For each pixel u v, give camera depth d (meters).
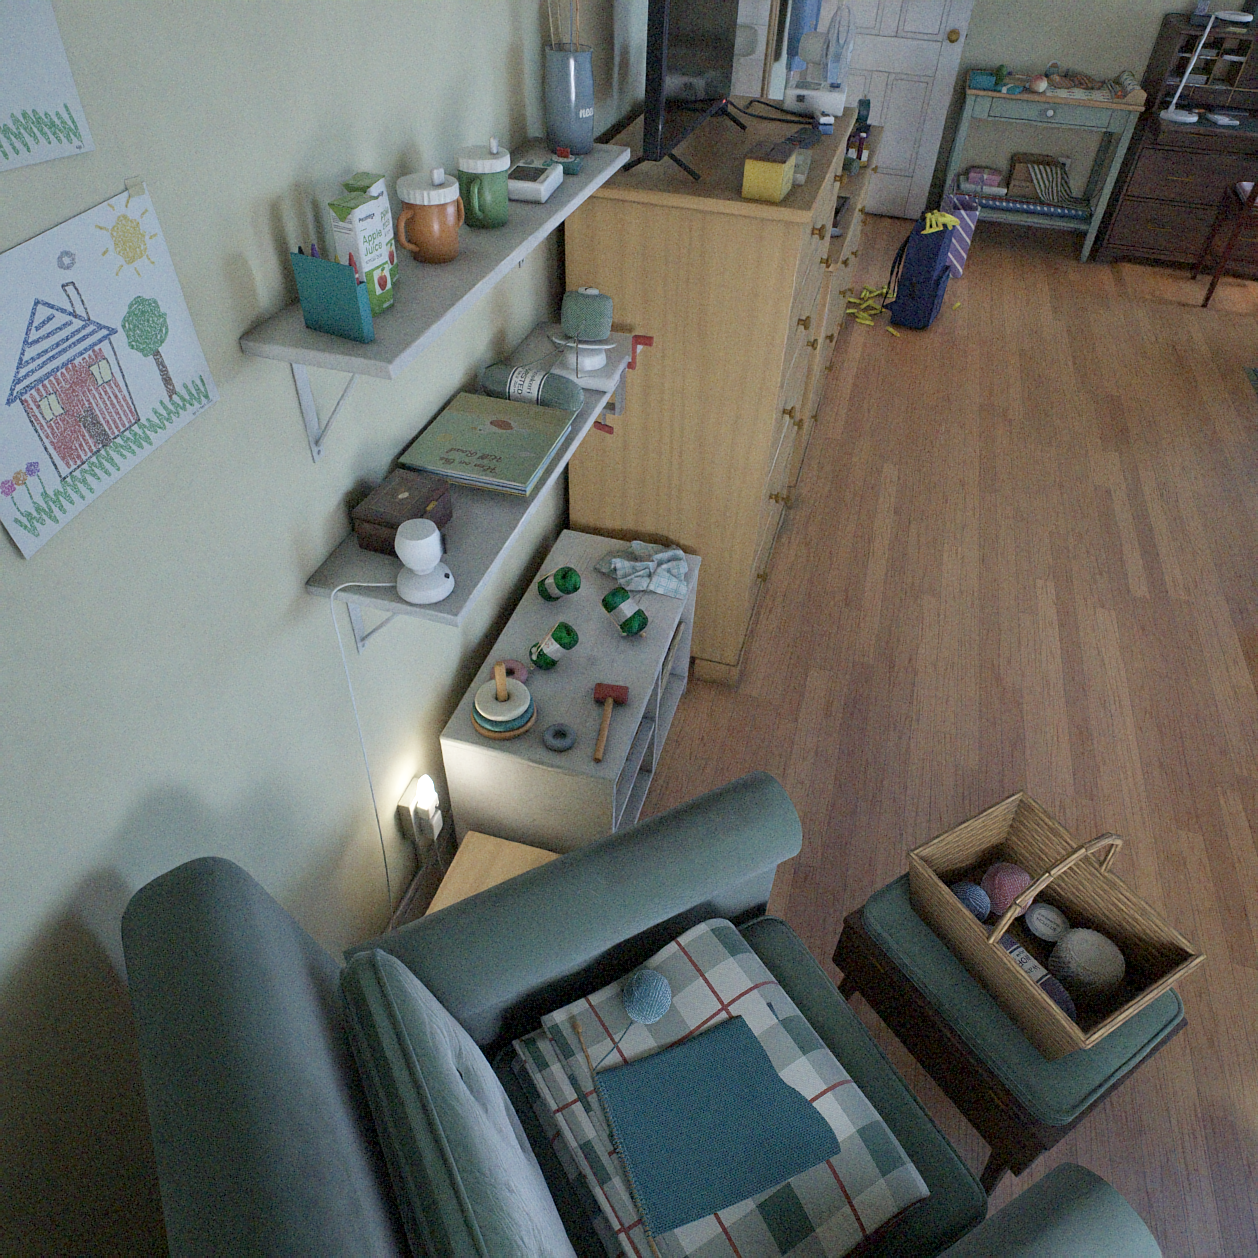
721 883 1.357
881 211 5.392
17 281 0.712
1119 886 1.413
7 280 0.703
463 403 1.498
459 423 1.449
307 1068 0.813
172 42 0.810
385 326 1.011
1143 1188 1.571
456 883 1.716
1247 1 4.454
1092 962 1.383
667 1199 1.084
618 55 1.969
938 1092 1.678
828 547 2.926
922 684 2.474
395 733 1.587
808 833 2.096
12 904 0.840
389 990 0.932
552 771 1.660
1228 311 4.520
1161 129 4.324
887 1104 1.261
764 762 2.249
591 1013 1.263
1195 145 4.530
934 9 4.710
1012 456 3.394
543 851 1.776
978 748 2.309
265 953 0.871
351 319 0.964
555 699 1.764
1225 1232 1.526
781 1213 1.090
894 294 4.486
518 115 1.542
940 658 2.554
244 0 0.883
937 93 4.935
